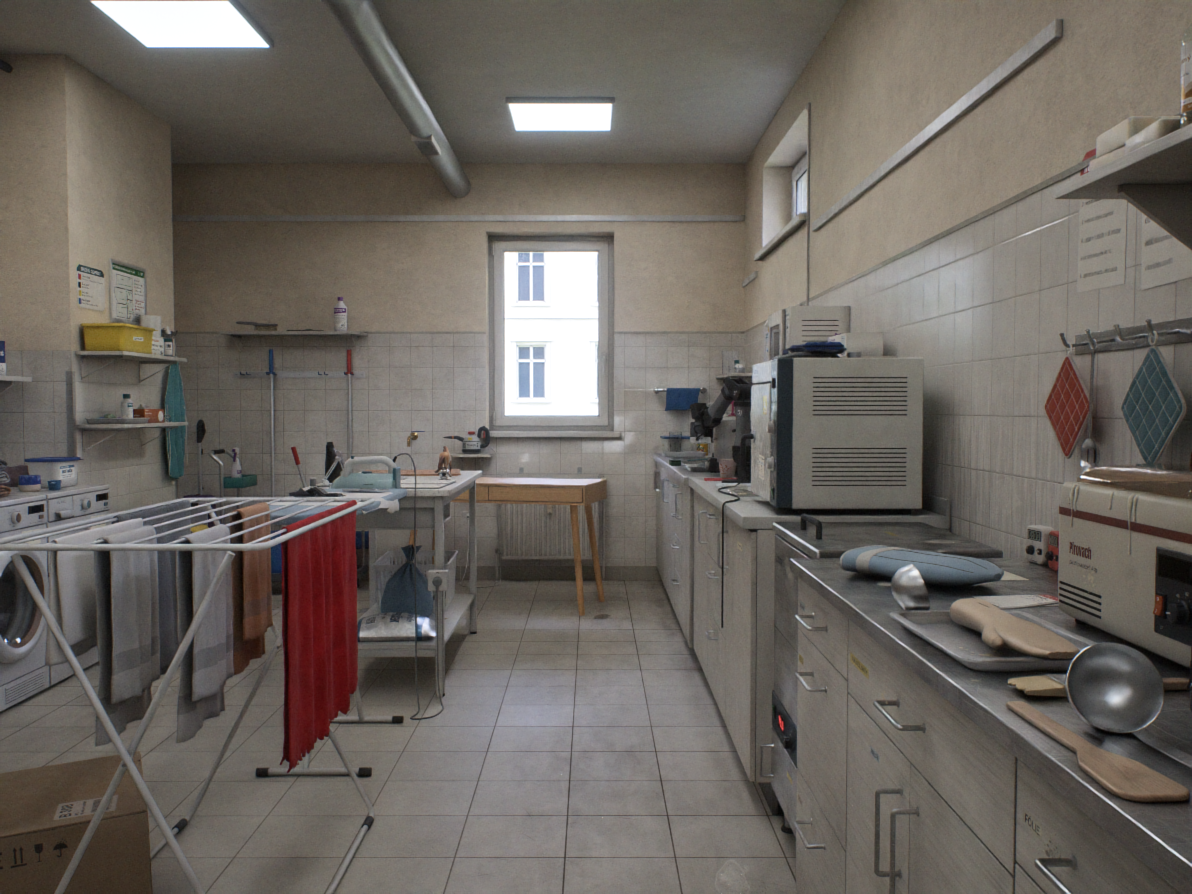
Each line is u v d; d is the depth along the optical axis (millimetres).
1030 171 2612
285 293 7525
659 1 4501
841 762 2021
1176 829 874
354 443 7573
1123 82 2155
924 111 3445
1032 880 1147
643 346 7545
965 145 3067
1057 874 1082
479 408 7563
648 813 3240
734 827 3132
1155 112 2032
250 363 7547
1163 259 2001
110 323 5277
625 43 5020
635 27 4809
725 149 7086
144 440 6080
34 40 4975
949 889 1410
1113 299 2197
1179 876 822
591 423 7739
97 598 2219
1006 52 2763
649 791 3426
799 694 2430
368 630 4604
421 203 7498
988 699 1263
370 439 7572
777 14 4650
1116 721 1160
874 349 3792
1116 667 1181
